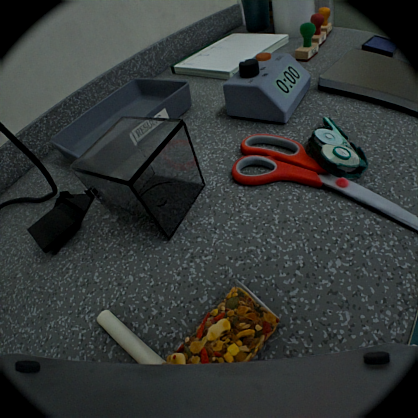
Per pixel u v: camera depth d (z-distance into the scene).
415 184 0.184
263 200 0.215
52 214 0.259
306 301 0.154
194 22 0.524
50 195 0.296
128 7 0.394
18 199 0.311
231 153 0.267
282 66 0.279
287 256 0.177
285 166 0.220
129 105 0.412
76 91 0.390
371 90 0.255
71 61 0.369
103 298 0.193
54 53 0.341
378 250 0.161
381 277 0.149
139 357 0.146
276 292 0.163
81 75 0.394
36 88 0.346
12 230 0.286
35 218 0.287
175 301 0.177
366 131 0.238
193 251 0.200
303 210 0.198
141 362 0.144
